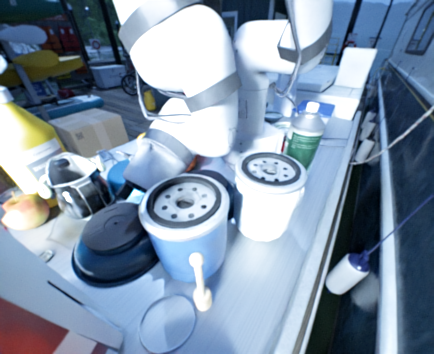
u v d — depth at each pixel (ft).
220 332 0.633
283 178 0.748
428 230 2.211
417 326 1.728
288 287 0.756
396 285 2.359
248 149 1.363
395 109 6.597
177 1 0.502
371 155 7.515
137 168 0.758
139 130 9.369
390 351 1.846
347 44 28.898
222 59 0.582
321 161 1.566
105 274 0.740
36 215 0.914
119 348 0.577
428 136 3.228
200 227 0.528
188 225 0.525
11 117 0.837
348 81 3.461
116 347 0.559
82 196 0.890
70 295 0.405
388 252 2.796
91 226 0.832
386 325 2.056
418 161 3.236
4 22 5.822
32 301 0.305
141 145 0.811
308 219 1.051
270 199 0.701
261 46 0.980
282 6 18.362
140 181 0.740
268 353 0.578
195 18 0.511
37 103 6.663
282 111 2.487
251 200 0.743
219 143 0.776
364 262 3.184
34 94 6.500
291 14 0.651
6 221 0.850
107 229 0.825
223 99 0.663
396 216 3.208
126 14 0.536
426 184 2.682
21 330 0.286
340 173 1.197
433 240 2.049
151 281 0.770
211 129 0.710
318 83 2.947
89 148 5.644
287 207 0.747
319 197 1.201
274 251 0.889
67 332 0.374
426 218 2.350
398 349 1.821
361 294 3.201
